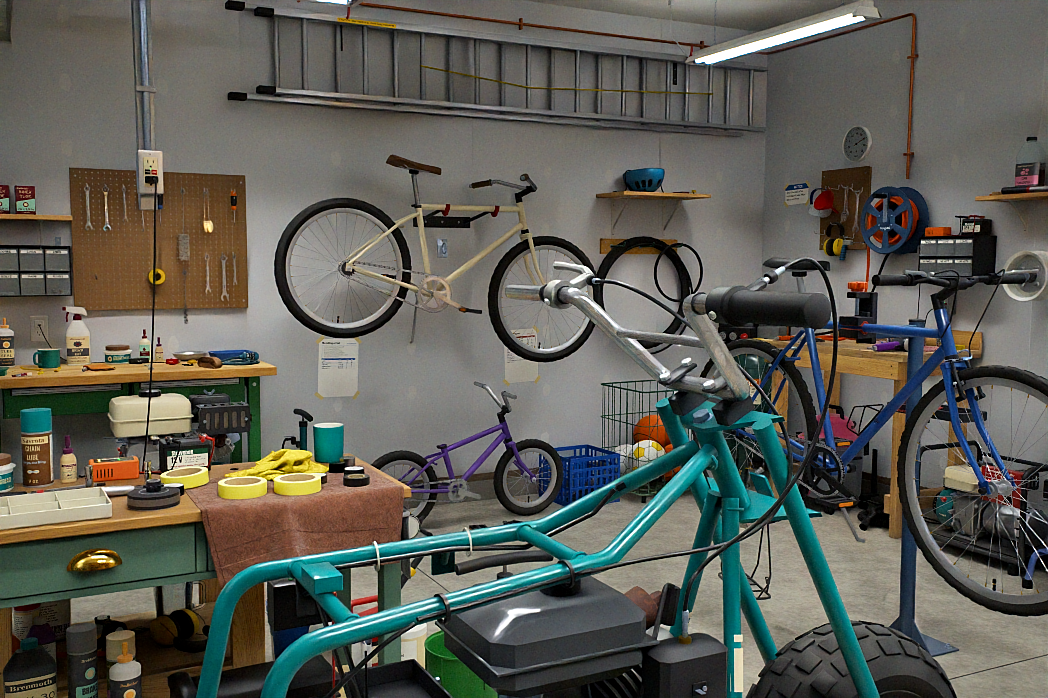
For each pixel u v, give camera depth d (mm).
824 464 3389
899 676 1350
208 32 4772
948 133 5119
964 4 5016
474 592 1008
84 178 4555
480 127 5442
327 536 2259
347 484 2362
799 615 3811
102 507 2083
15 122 4438
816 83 5925
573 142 5712
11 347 4394
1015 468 4847
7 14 4344
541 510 5298
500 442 5143
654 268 5872
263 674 2552
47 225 4524
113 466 2439
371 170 5184
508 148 5529
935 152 5193
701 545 1291
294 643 912
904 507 3137
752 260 6366
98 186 4583
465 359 5509
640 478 1248
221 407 2848
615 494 1244
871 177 5575
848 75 5702
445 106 5214
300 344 5085
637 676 1142
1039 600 2750
